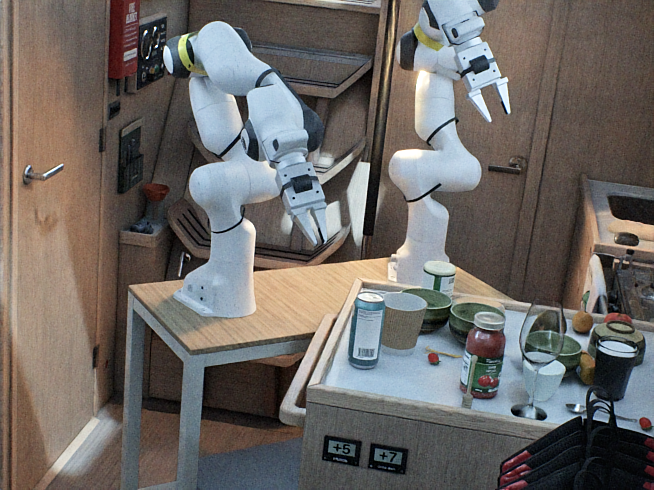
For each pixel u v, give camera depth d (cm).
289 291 291.4
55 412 332.6
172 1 389.5
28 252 294.5
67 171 313.5
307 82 393.8
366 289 261.3
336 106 398.6
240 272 269.0
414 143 392.3
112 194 356.4
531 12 371.6
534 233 394.9
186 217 381.9
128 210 375.1
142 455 350.2
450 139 294.0
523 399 213.0
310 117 236.4
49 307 315.2
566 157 384.5
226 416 380.4
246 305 272.4
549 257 396.7
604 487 173.4
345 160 374.3
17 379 299.8
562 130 381.9
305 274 304.9
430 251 298.7
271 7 405.1
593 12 368.0
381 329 217.0
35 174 285.1
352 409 204.8
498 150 388.0
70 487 328.6
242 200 262.9
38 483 327.2
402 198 399.4
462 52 246.7
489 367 208.6
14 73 269.2
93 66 321.5
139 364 289.4
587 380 221.2
